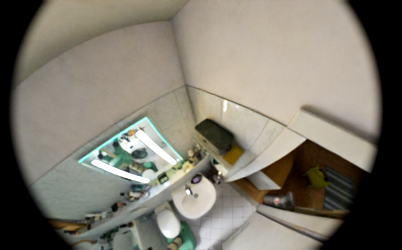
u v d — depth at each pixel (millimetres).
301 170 935
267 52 135
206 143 433
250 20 118
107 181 379
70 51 116
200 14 190
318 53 58
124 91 330
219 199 1116
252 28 127
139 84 366
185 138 777
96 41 168
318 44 52
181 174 801
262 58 152
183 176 806
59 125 146
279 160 849
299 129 125
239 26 144
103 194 368
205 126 462
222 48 221
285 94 145
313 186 543
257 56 158
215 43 227
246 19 122
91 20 88
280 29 88
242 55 188
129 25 213
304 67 89
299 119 120
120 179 458
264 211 620
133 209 499
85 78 192
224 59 239
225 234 606
